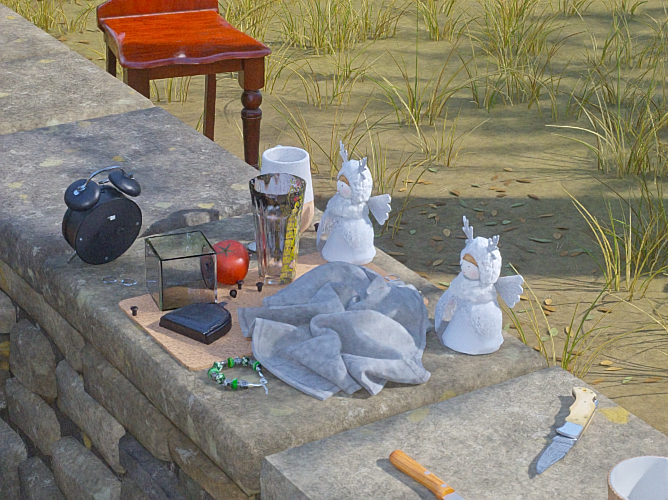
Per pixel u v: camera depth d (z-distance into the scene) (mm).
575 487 1803
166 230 2446
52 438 2555
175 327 2104
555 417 1941
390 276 2277
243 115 4234
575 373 3451
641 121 4656
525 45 5584
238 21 5705
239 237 2397
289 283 2245
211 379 2007
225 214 2497
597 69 5130
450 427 1914
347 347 2037
